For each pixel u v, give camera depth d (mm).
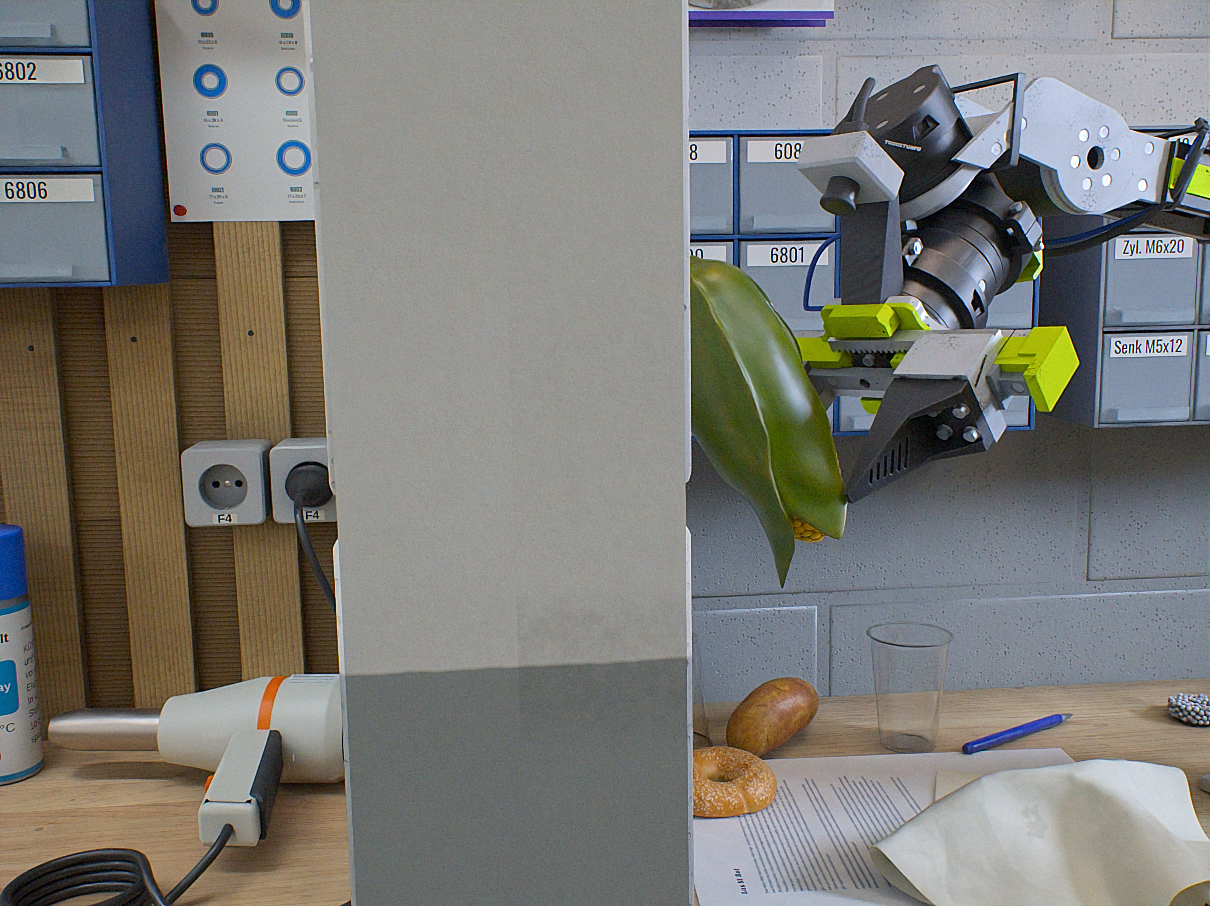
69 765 1019
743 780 909
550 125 316
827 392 618
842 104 1069
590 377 327
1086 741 1031
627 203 321
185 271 1051
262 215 1032
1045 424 1131
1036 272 638
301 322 1064
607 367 327
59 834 895
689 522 1110
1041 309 1075
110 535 1078
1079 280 1005
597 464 330
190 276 1052
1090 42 1084
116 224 890
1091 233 668
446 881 344
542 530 332
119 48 914
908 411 527
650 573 336
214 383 1064
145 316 1036
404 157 313
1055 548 1150
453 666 335
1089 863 773
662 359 328
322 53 308
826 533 523
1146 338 982
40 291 1024
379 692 334
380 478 325
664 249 324
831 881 805
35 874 786
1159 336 982
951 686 1161
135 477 1055
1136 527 1155
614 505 333
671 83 317
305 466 1009
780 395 523
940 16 1066
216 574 1093
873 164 548
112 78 894
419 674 334
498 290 321
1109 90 1090
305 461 1016
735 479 533
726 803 892
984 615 1153
